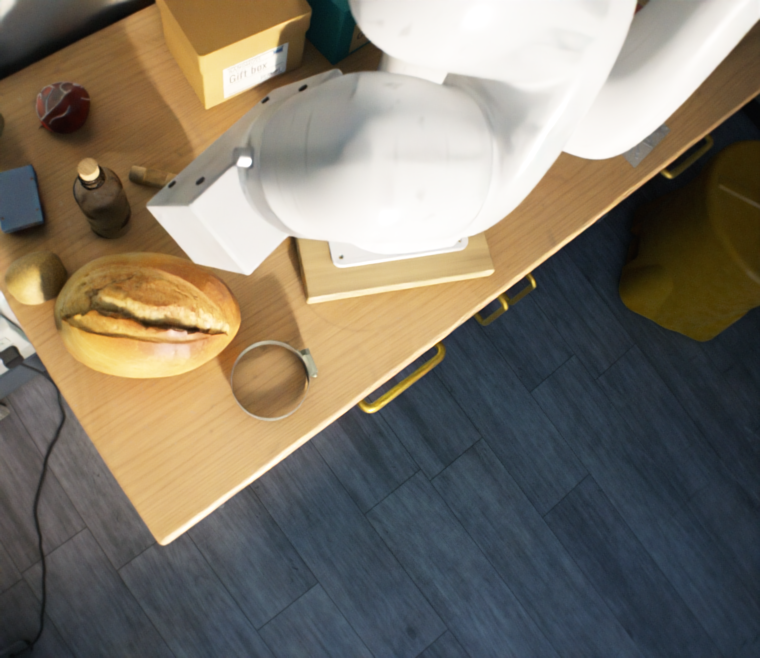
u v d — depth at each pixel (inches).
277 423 21.85
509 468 57.76
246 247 14.19
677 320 61.82
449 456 57.06
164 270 19.53
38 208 21.67
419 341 23.59
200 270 20.36
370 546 53.70
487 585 54.54
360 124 10.25
